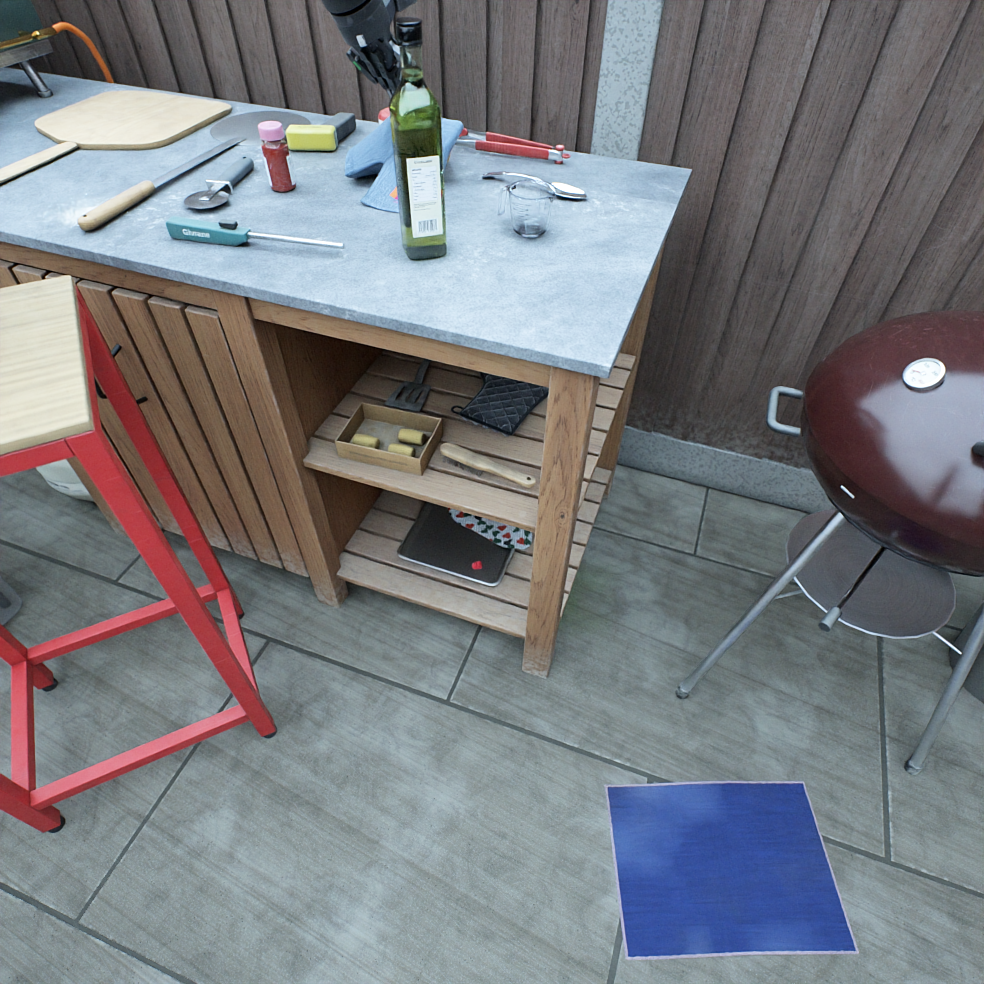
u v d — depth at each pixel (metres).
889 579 1.223
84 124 1.283
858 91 1.125
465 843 1.234
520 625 1.422
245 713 1.264
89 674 1.457
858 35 1.076
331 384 1.293
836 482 0.925
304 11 1.346
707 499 1.852
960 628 1.575
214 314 1.000
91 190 1.102
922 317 0.958
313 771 1.320
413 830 1.248
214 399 1.148
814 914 1.161
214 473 1.329
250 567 1.663
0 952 1.106
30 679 1.321
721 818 1.268
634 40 1.183
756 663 1.502
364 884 1.185
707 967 1.109
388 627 1.551
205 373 1.107
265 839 1.233
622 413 1.603
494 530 1.598
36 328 0.827
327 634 1.536
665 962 1.113
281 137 1.050
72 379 0.757
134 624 1.408
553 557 1.129
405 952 1.117
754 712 1.421
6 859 1.203
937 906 1.176
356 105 1.448
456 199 1.099
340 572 1.511
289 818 1.259
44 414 0.714
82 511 1.784
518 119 1.352
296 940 1.126
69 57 1.615
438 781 1.311
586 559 1.697
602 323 0.847
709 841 1.240
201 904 1.159
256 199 1.088
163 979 1.085
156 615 1.420
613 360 0.795
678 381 1.672
